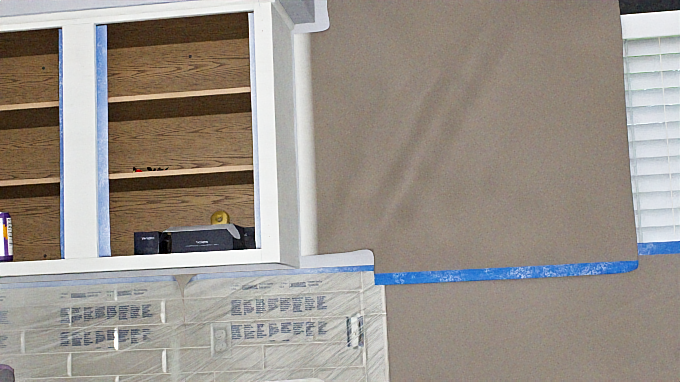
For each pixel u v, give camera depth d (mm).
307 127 3400
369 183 3329
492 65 3327
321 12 3445
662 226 3254
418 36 3379
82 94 3202
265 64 3129
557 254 3219
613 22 3247
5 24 3262
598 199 3209
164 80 3490
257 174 3114
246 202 3402
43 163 3518
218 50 3475
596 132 3246
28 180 3221
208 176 3211
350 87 3397
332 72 3410
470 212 3262
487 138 3298
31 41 3401
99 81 3220
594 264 3185
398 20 3397
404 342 3274
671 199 3217
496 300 3253
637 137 3275
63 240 3178
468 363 3238
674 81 3282
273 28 3163
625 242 3173
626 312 3169
